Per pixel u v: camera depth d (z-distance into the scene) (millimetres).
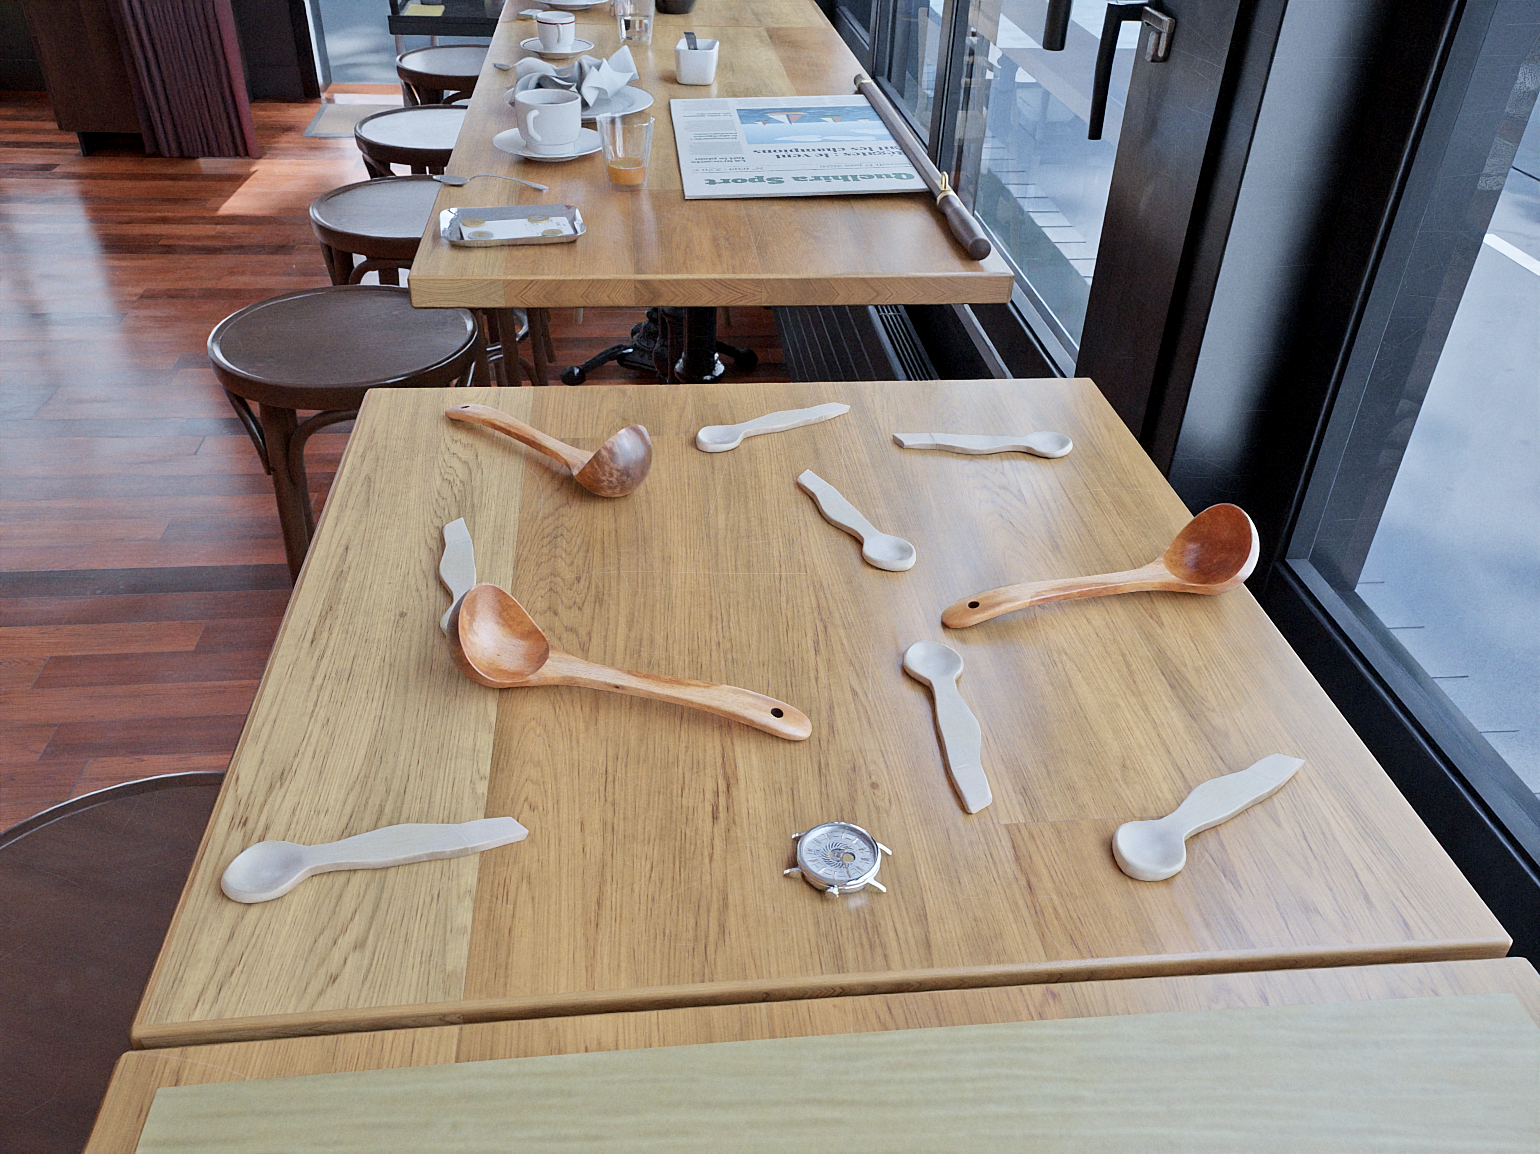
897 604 798
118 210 4714
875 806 647
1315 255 1155
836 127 1715
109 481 3084
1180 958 575
